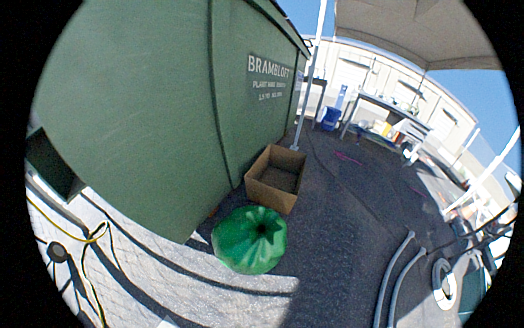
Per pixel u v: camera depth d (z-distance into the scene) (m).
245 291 0.311
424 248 0.319
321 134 1.586
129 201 0.150
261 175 0.817
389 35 0.891
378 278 0.310
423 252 0.305
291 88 0.880
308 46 0.681
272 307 0.268
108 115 0.081
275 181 0.801
